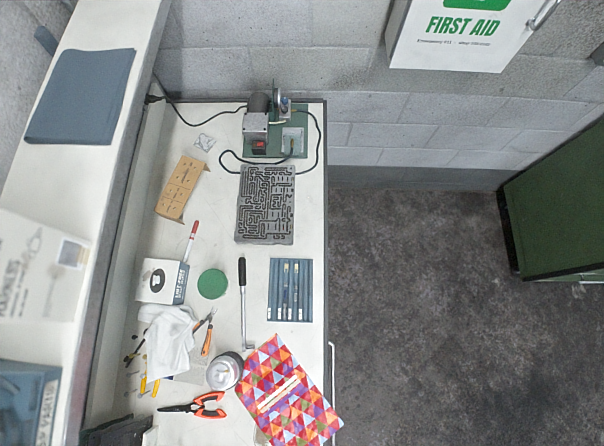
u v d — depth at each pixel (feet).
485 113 3.993
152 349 2.686
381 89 3.666
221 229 3.176
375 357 5.485
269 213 2.976
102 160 1.601
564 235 4.406
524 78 3.337
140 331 2.867
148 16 1.948
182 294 2.898
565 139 4.444
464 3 2.111
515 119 4.067
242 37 3.006
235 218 3.210
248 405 2.642
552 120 4.027
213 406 2.650
